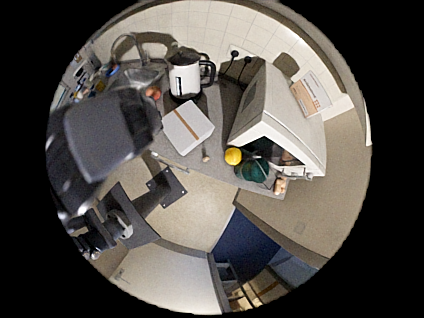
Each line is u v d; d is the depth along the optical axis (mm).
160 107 430
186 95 397
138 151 59
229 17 130
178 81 315
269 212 610
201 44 321
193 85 357
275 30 110
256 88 277
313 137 216
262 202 754
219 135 448
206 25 197
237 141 339
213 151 433
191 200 1211
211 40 286
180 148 314
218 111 468
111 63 401
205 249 1084
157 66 471
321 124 257
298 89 200
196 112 341
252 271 1006
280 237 360
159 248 776
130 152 51
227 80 517
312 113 183
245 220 1257
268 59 279
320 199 251
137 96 57
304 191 397
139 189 1121
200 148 427
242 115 343
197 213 1190
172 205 1161
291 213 411
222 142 445
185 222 1141
